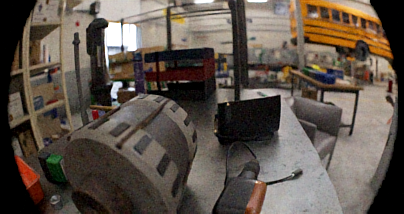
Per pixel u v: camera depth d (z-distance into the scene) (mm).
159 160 169
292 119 605
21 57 838
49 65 1126
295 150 401
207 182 323
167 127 239
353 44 6068
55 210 188
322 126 1496
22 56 787
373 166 1271
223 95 1025
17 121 771
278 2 11288
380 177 882
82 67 4403
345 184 1227
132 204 161
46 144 1160
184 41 12749
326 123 1460
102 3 4625
